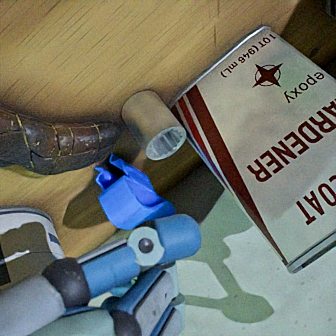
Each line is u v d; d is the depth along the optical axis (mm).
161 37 227
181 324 137
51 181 283
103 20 196
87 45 203
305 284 318
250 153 236
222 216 374
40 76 203
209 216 381
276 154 228
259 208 224
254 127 241
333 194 205
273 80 246
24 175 261
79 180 302
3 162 224
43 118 228
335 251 316
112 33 206
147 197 309
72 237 376
